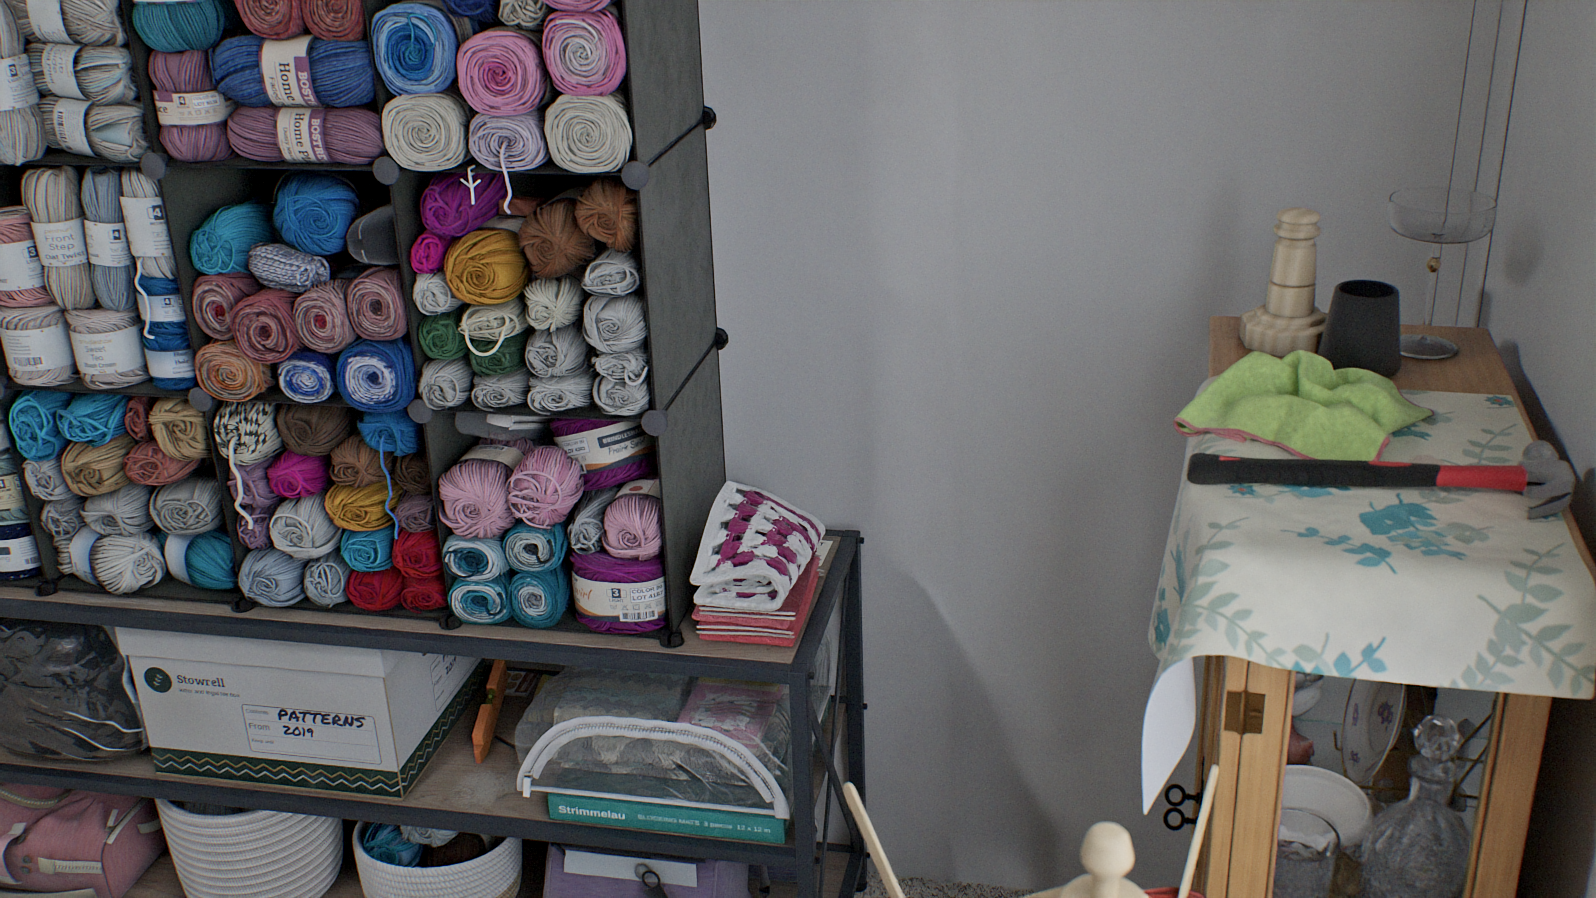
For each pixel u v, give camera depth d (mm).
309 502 2069
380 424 2002
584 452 2028
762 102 2096
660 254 1881
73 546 2174
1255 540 1284
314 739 2195
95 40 1850
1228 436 1471
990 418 2211
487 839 2365
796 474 2310
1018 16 1983
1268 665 1219
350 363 1934
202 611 2141
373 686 2134
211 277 1971
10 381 2103
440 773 2263
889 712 2444
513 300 1914
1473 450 1438
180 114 1864
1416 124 1936
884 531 2318
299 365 1973
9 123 1906
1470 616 1207
